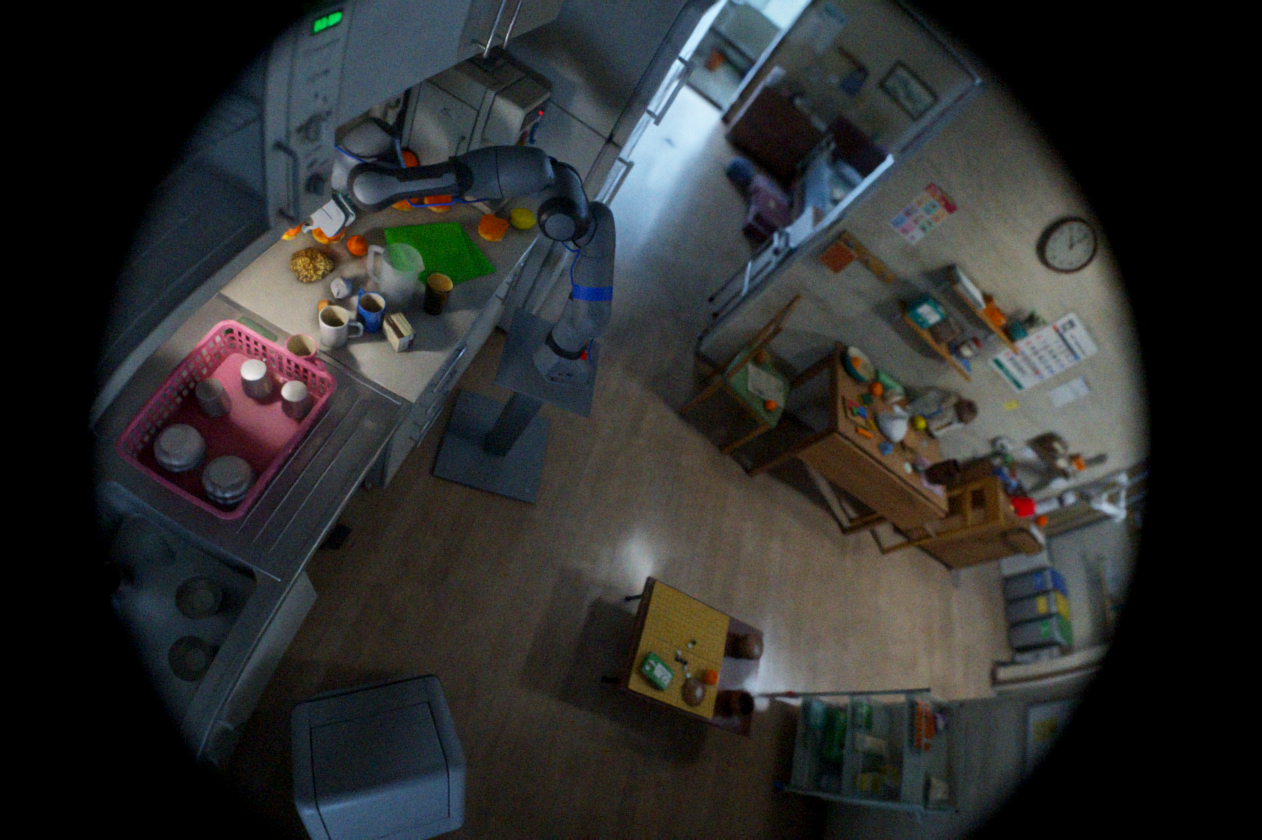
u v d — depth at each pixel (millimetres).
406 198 907
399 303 1291
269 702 1378
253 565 877
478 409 2208
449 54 860
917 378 2795
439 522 1919
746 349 2746
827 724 2229
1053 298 2115
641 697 1770
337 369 1131
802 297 2616
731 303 3691
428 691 1071
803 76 4779
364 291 1167
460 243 1471
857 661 2743
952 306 2362
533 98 1337
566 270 2925
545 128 1568
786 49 4612
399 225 1403
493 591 1909
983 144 1726
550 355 1504
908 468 2536
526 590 1976
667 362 3023
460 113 1329
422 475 1965
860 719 1977
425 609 1755
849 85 4660
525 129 1394
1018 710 1643
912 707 1795
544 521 2148
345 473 1044
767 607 2576
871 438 2447
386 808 839
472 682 1724
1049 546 3967
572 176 1039
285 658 1459
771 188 4650
